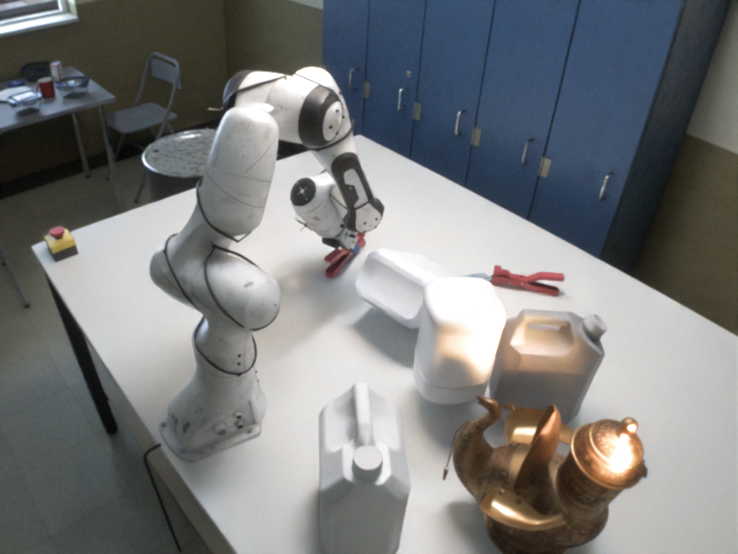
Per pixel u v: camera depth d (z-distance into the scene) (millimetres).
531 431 987
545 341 1044
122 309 1377
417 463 1077
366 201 1228
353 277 1531
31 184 3495
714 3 1543
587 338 1029
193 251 910
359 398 857
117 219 1700
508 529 888
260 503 990
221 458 1060
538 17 1709
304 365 1266
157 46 3647
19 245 3011
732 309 2042
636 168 1719
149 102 3812
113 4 3304
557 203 1938
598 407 1208
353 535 854
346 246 1480
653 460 1099
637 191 1840
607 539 960
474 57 1952
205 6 3736
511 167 2025
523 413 999
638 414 1195
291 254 1600
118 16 3364
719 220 1958
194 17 3723
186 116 4070
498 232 1752
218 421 1054
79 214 3292
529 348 1034
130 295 1421
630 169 1691
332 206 1335
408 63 2193
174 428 1061
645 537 963
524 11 1736
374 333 1362
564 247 1707
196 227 891
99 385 1925
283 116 908
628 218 1913
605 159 1737
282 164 2040
